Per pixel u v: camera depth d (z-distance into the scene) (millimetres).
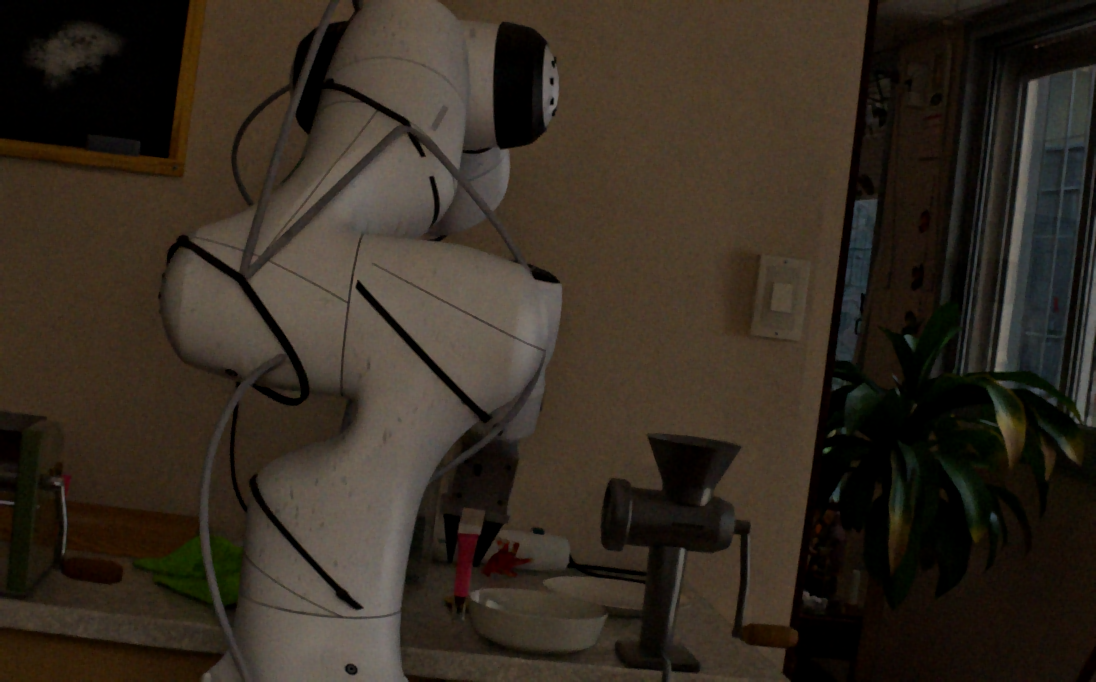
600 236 2351
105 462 2284
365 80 1220
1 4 2235
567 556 2266
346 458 1102
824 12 2377
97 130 2257
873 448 3689
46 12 2243
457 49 1280
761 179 2375
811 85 2378
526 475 2351
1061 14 4166
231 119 2288
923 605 4547
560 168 2342
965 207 4710
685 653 1818
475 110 1368
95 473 2283
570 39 2337
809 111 2379
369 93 1210
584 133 2344
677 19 2353
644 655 1784
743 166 2371
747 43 2365
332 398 2317
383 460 1103
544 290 1753
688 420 2375
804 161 2381
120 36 2256
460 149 1244
